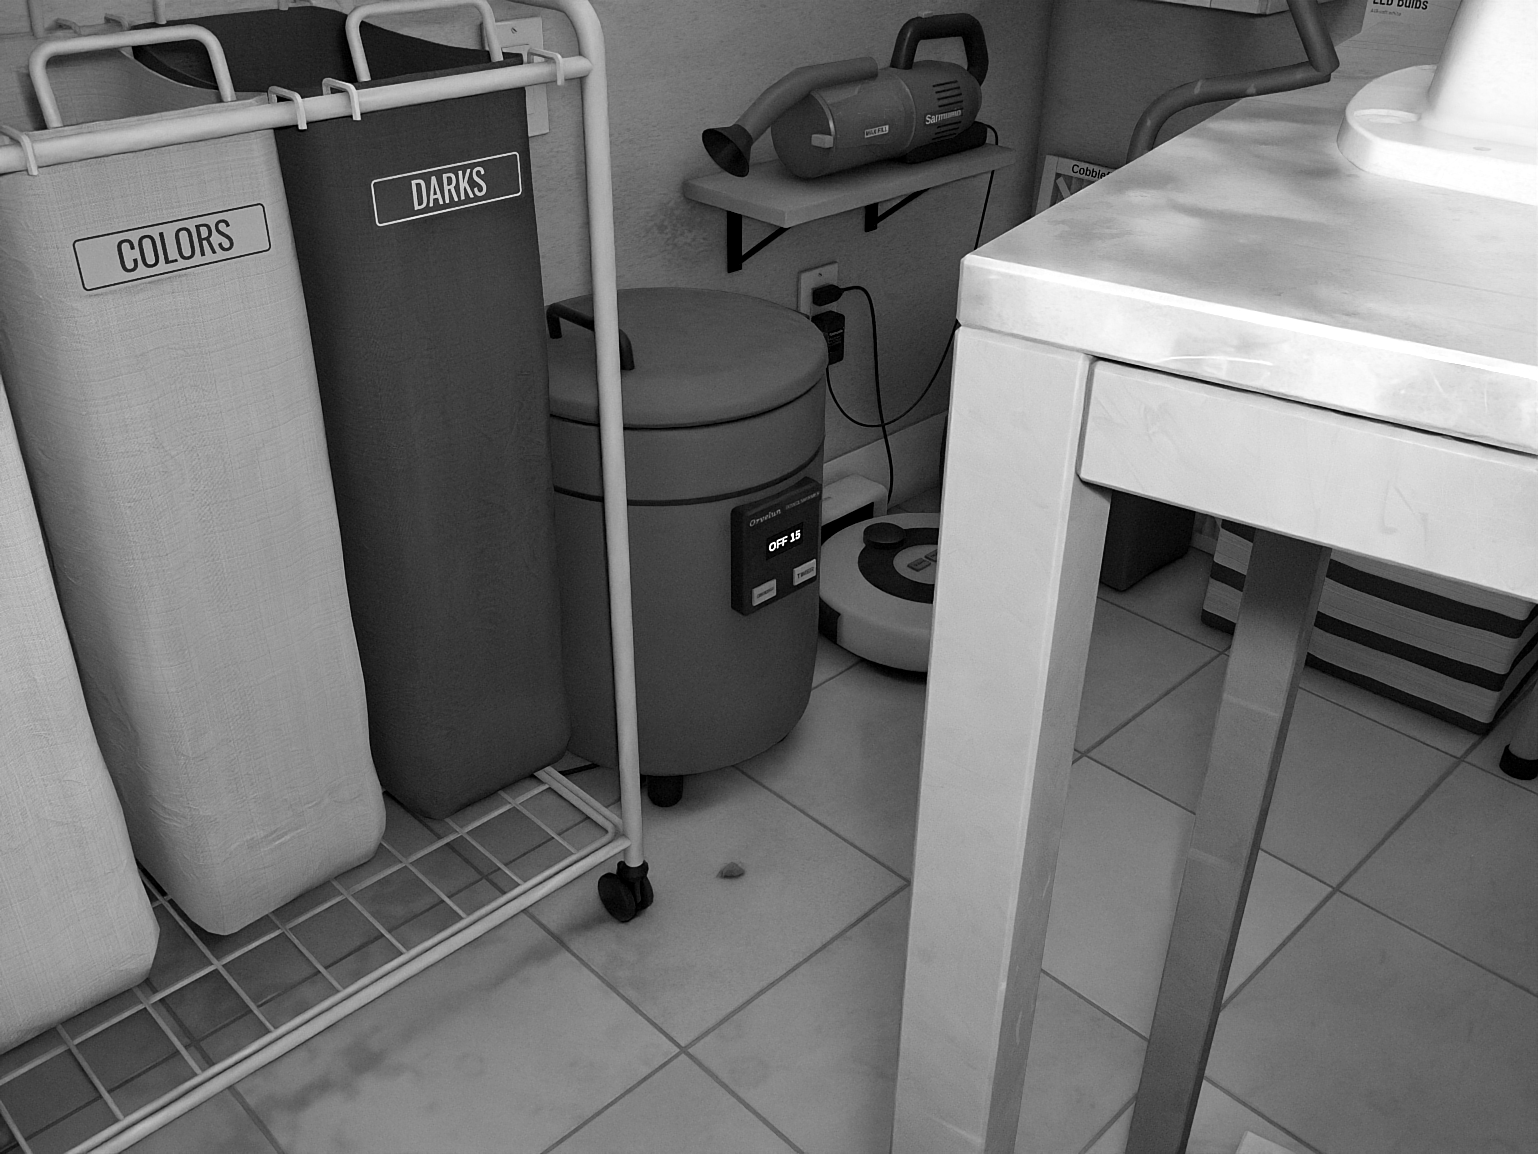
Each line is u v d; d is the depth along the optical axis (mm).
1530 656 1688
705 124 1606
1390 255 300
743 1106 1180
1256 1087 1202
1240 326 271
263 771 1018
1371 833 1488
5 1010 940
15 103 1011
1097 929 1362
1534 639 1658
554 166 1481
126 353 832
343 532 1060
